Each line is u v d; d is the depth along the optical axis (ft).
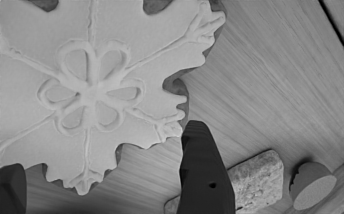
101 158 0.481
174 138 0.551
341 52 0.561
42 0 0.329
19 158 0.429
